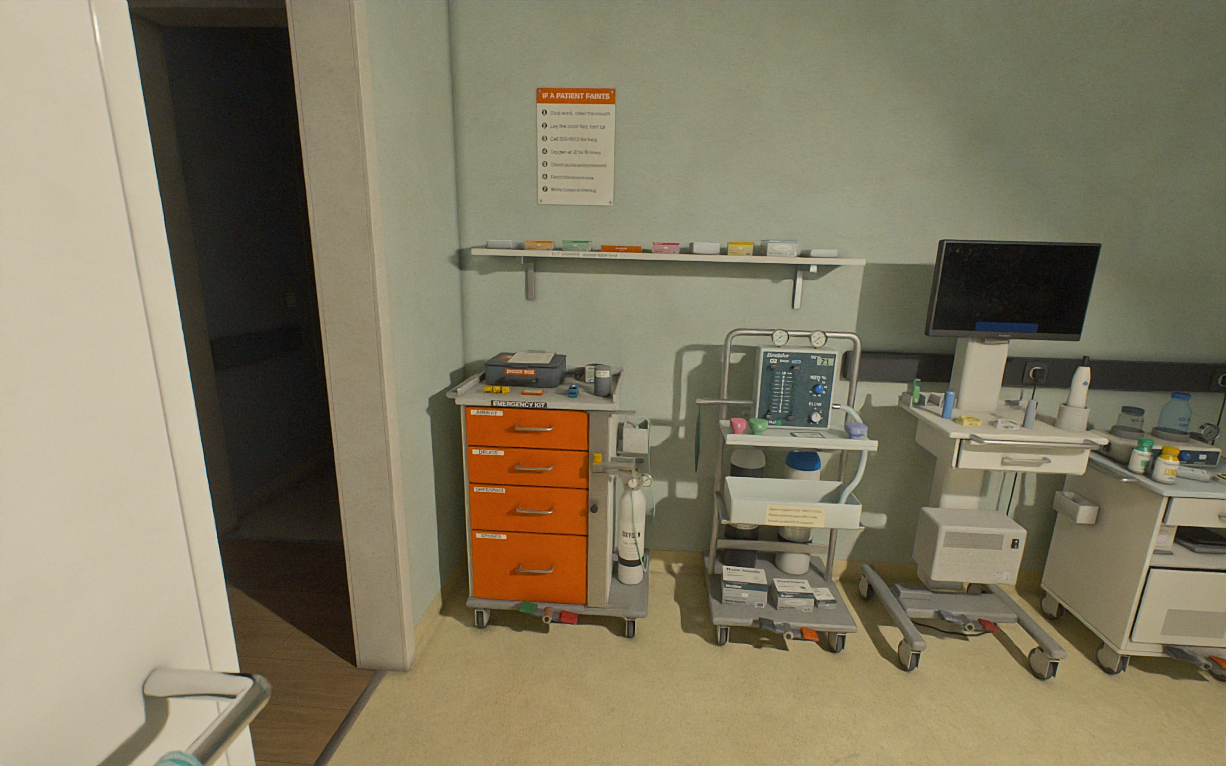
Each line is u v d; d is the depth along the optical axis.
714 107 2.052
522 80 2.070
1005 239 2.101
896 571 2.455
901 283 2.162
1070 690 1.872
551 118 2.092
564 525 1.934
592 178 2.134
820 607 2.025
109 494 0.224
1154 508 1.764
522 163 2.140
